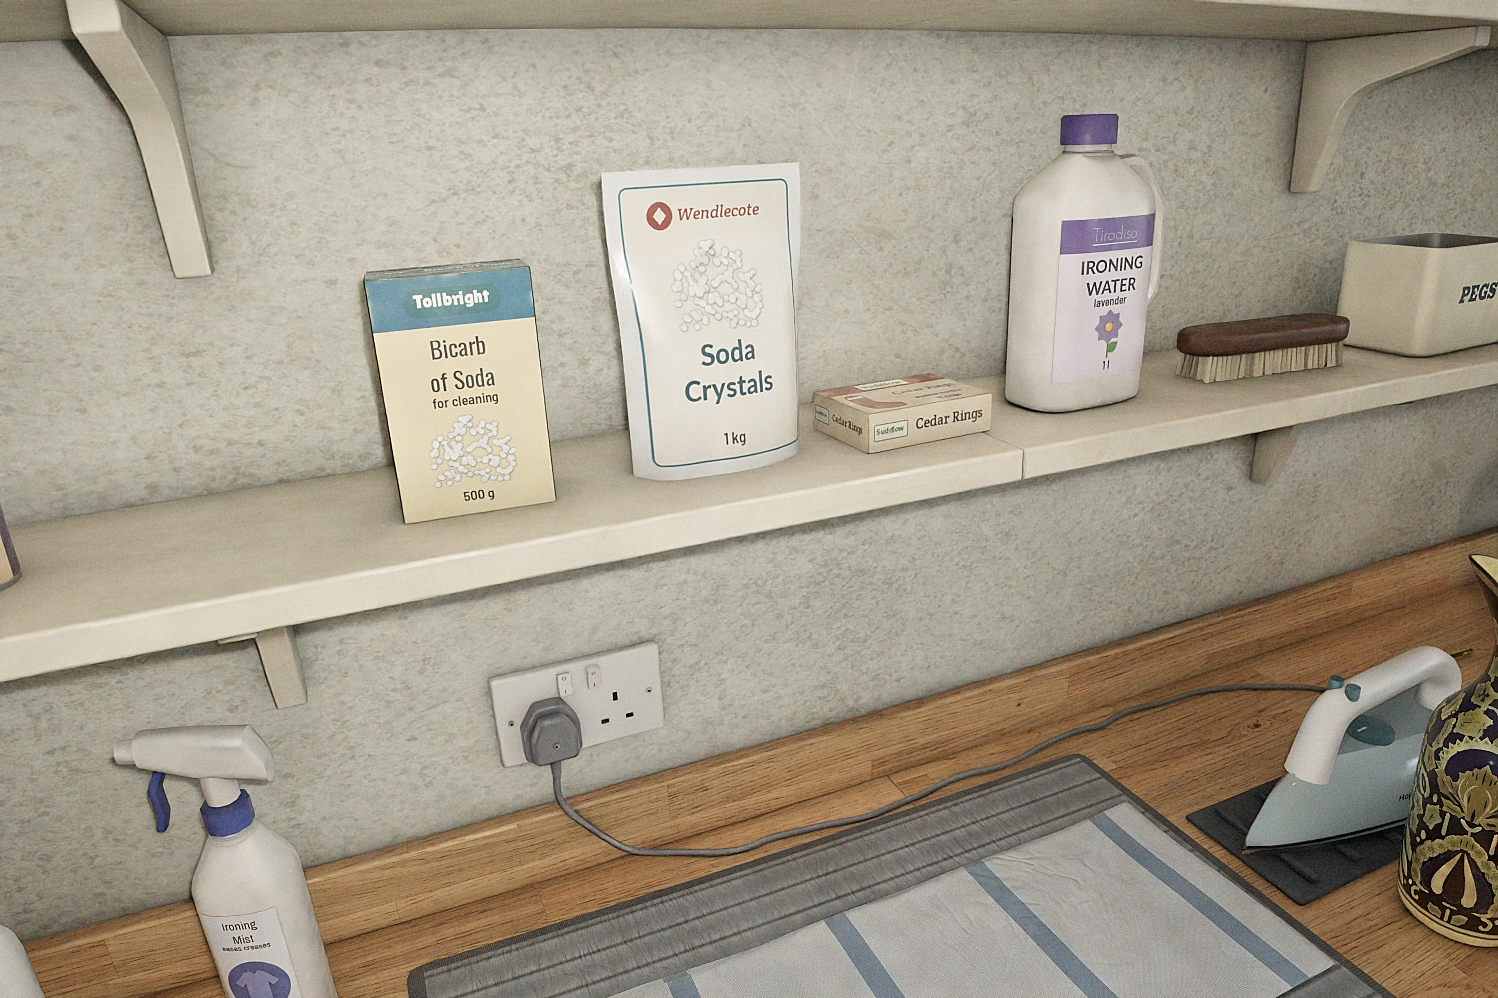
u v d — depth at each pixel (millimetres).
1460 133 1063
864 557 910
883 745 965
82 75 567
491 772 824
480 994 732
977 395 717
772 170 642
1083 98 851
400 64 635
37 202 578
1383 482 1198
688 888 834
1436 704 887
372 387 691
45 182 576
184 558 556
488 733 811
